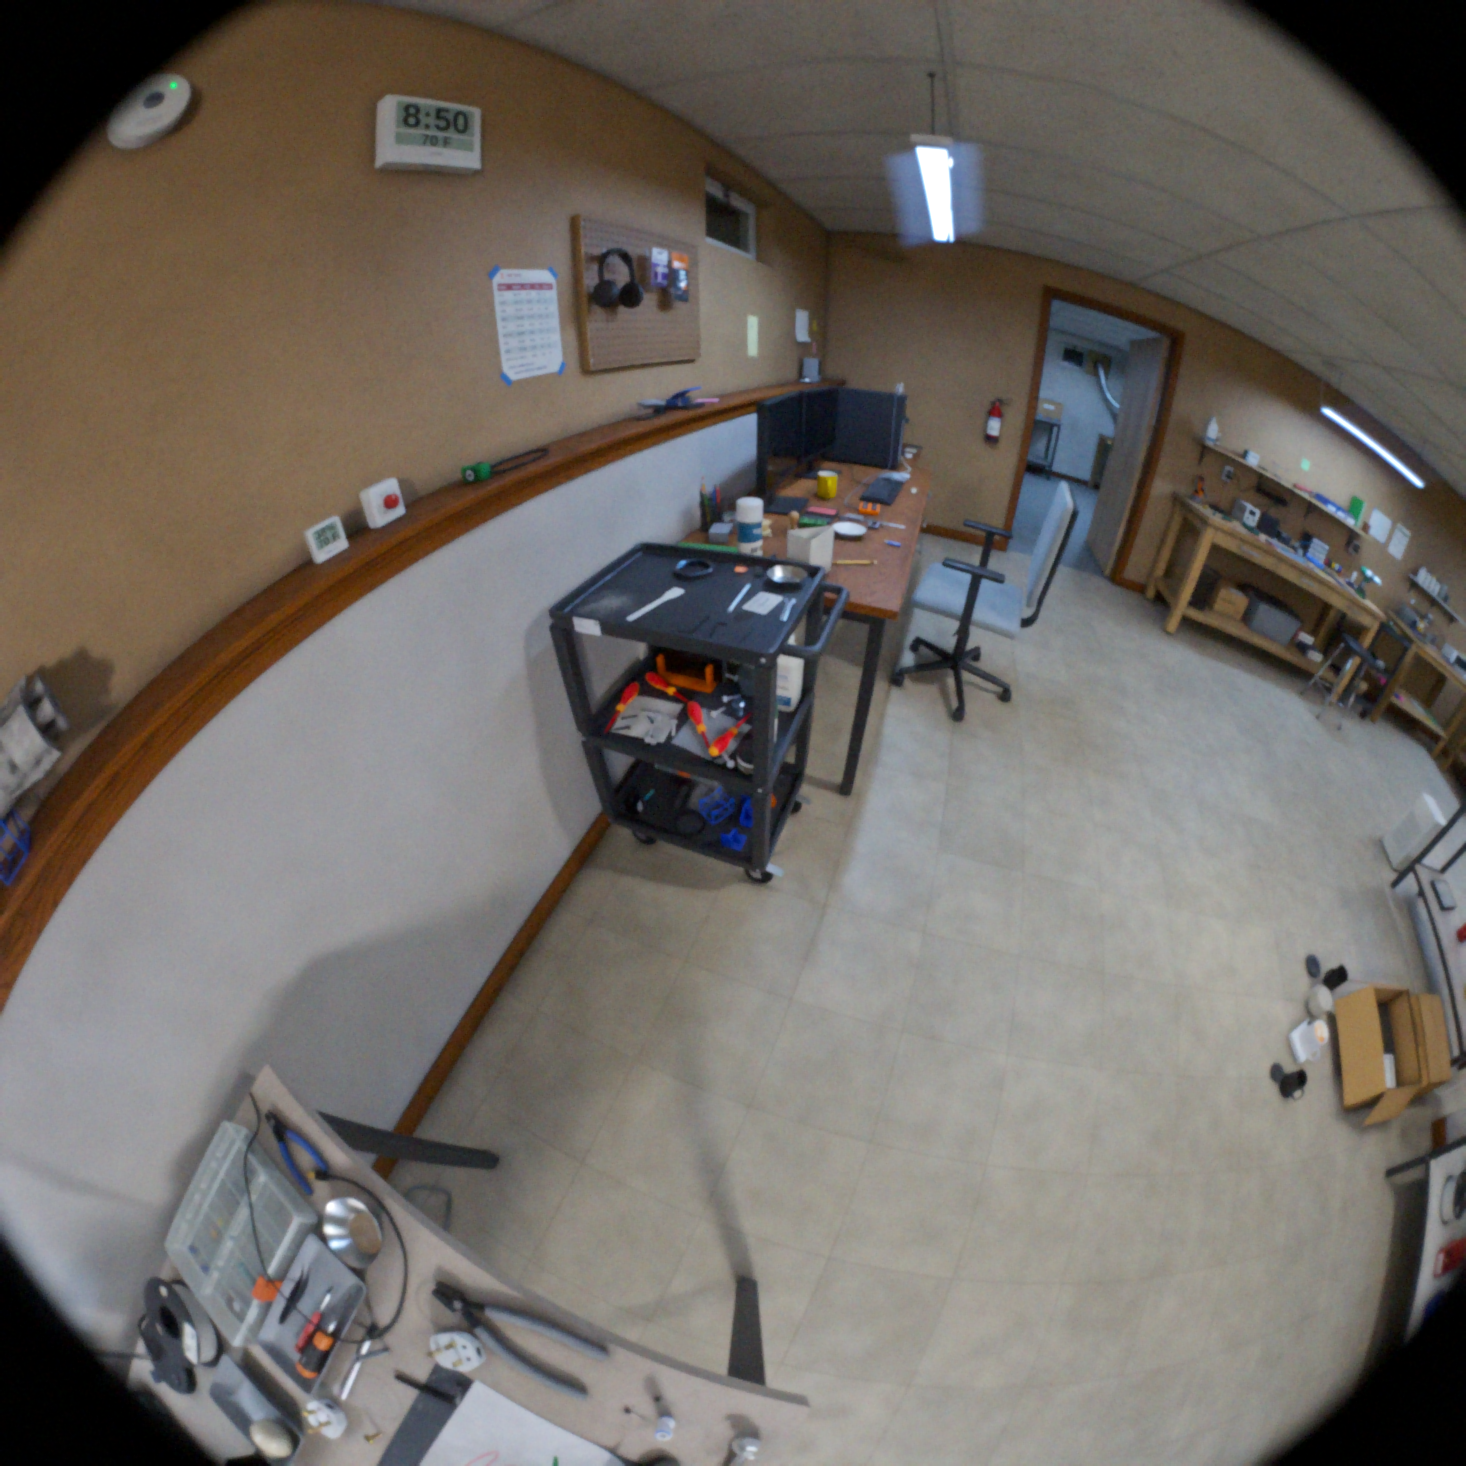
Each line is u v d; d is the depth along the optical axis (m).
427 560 0.732
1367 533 1.588
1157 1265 0.496
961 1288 0.613
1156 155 0.409
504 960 1.189
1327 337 0.749
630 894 1.440
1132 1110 0.855
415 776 0.829
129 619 0.328
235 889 0.478
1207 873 1.366
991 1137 0.892
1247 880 1.310
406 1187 0.744
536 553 0.994
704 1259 0.720
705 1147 0.927
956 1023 1.129
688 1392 0.194
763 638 0.927
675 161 0.919
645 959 1.290
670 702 1.329
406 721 0.783
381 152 0.286
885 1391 0.427
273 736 0.528
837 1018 1.165
